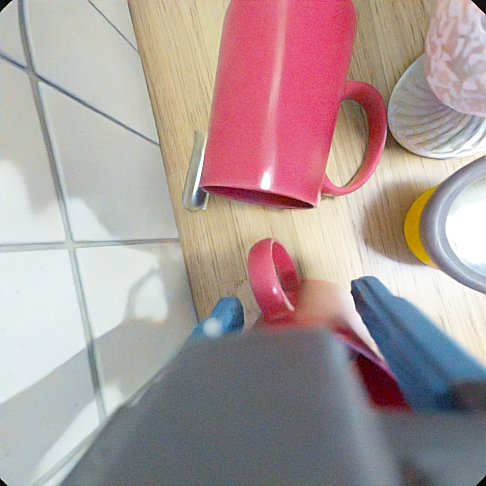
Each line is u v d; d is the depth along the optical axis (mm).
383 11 145
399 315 61
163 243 187
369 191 152
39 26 129
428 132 132
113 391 121
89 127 144
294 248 174
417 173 142
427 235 97
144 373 141
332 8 94
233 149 103
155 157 203
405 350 50
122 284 140
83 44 156
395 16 142
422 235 100
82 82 147
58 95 130
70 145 129
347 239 159
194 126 202
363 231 155
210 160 114
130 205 162
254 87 97
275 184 101
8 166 100
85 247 125
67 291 110
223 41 112
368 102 139
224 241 196
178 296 190
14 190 100
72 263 117
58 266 109
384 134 136
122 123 174
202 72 196
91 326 118
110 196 147
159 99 215
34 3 129
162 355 158
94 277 124
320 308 99
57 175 121
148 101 212
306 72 96
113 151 158
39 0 132
